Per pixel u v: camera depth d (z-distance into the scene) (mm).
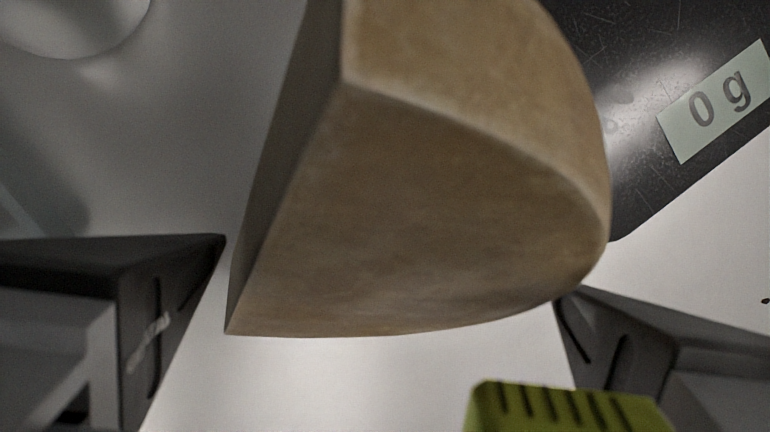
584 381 112
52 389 66
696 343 84
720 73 227
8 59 185
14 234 191
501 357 238
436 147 61
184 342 207
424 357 230
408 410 230
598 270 244
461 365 234
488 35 60
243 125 204
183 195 202
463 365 234
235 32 201
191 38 197
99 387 78
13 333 72
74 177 193
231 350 211
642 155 223
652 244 249
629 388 94
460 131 58
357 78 51
